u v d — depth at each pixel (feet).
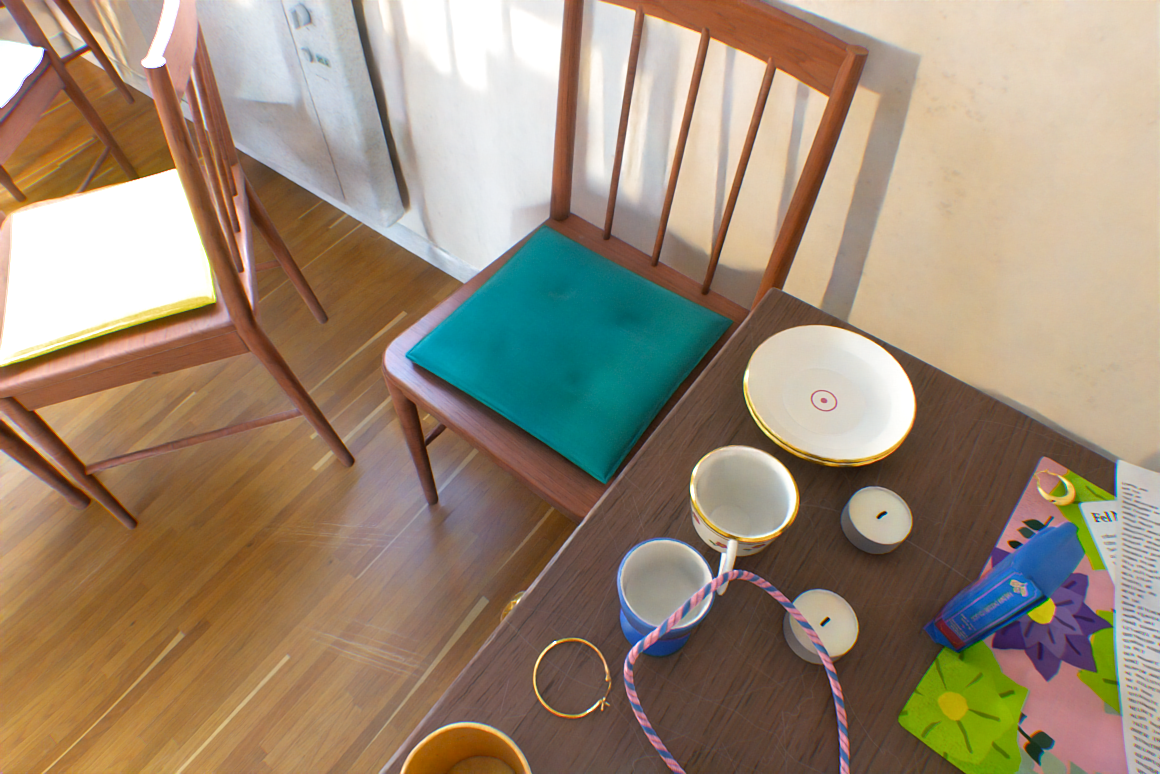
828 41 2.481
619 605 1.414
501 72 3.836
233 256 3.583
